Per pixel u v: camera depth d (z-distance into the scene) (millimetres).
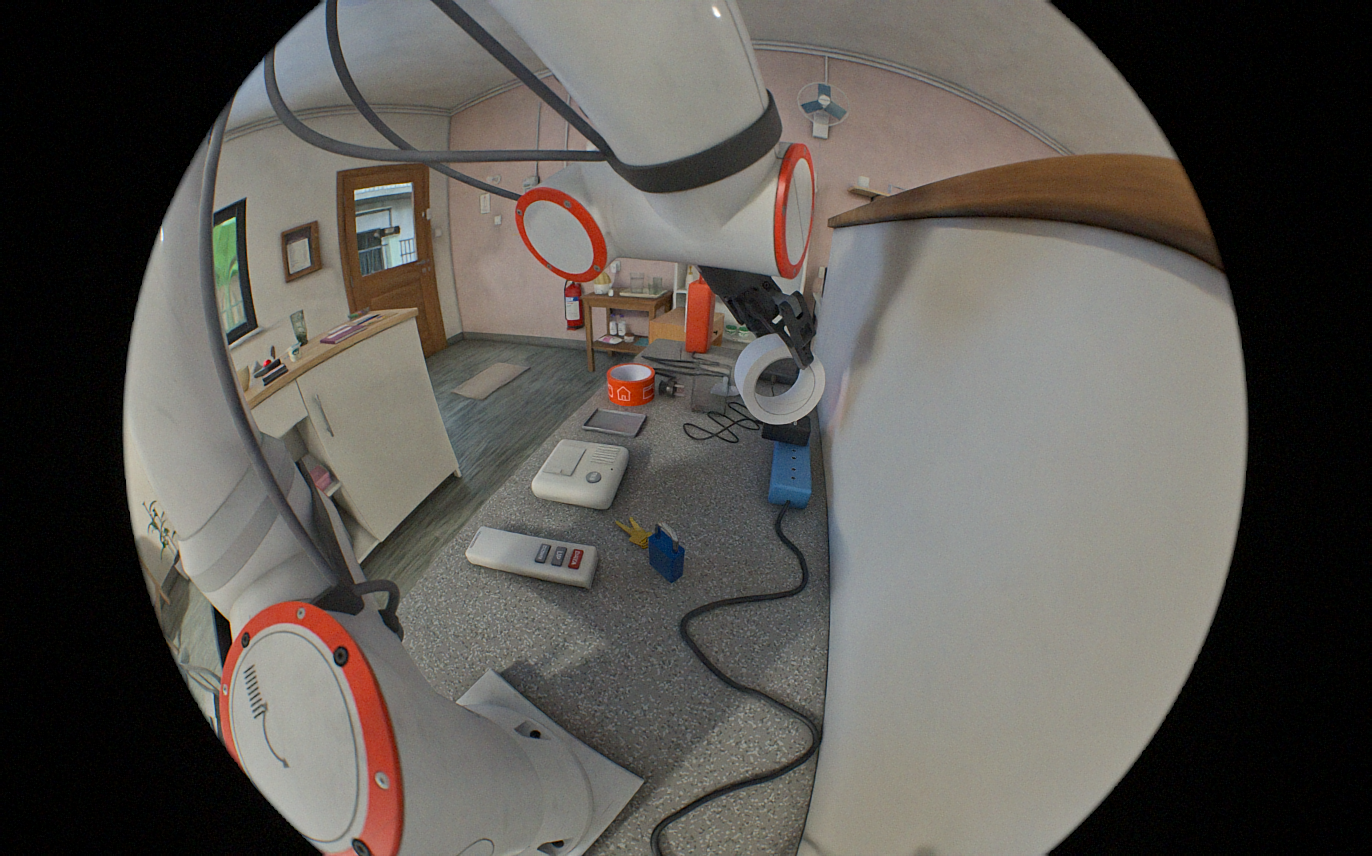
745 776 172
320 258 1386
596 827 118
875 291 362
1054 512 74
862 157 1658
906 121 1378
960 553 133
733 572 356
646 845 114
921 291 229
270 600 53
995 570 101
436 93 1430
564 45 55
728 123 93
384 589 108
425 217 2334
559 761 143
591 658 261
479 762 74
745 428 603
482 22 715
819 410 656
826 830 100
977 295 145
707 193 126
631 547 378
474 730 93
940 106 1190
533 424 2001
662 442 556
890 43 873
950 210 152
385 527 1061
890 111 1377
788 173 121
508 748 110
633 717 217
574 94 82
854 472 359
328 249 1456
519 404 2198
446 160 96
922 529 182
